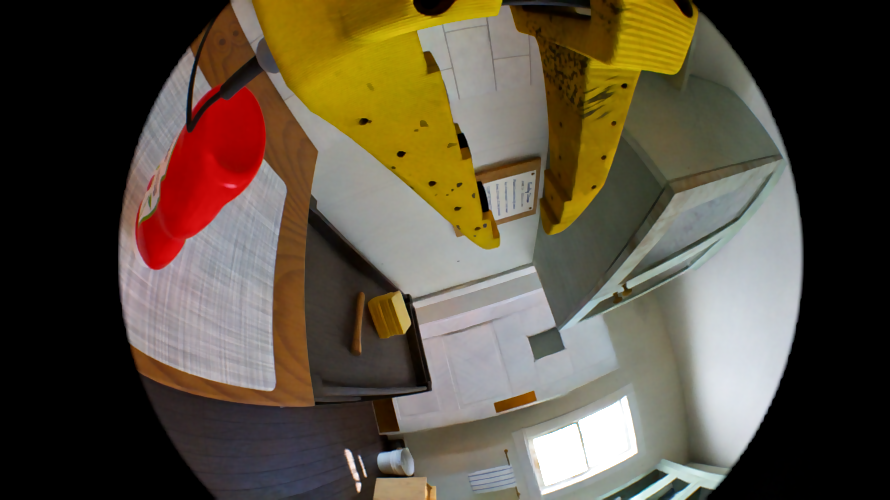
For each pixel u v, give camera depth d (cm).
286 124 34.8
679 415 148.9
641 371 180.5
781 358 36.6
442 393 190.3
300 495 70.4
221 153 6.5
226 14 9.6
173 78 6.2
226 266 18.8
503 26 32.7
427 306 241.6
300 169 38.7
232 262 19.8
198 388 10.4
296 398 23.2
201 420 43.6
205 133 5.3
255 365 18.9
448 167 5.1
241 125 7.7
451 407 184.3
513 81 44.0
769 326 57.7
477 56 37.9
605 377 187.0
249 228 23.7
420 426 180.1
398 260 95.5
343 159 51.8
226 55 15.3
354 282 74.9
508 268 127.8
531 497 149.2
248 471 51.6
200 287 14.5
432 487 145.1
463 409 182.2
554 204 7.4
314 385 34.7
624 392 175.3
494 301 233.6
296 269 32.4
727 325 104.8
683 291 159.5
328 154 49.2
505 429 184.7
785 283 43.9
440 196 5.7
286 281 29.4
